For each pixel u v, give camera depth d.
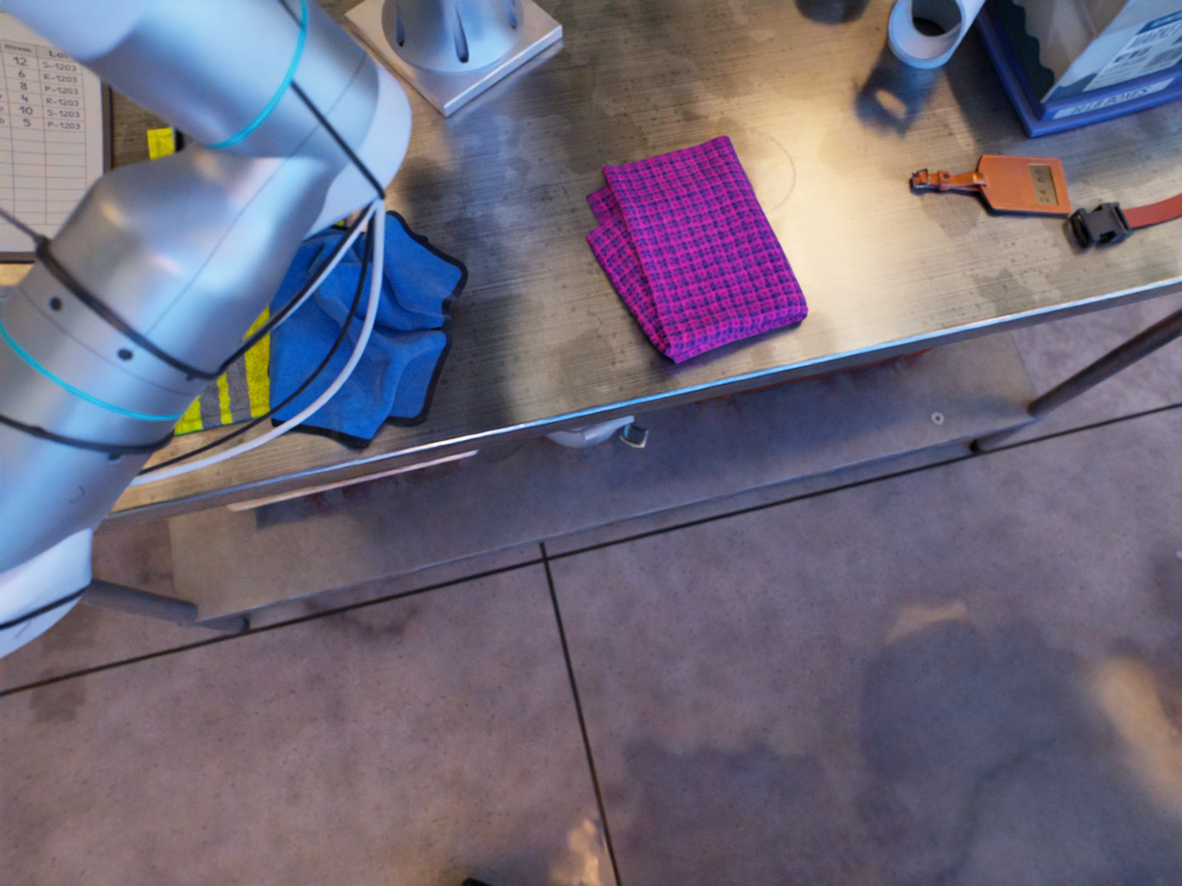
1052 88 0.781
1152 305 1.799
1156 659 1.539
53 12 0.317
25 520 0.436
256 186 0.400
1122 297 0.772
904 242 0.768
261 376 0.682
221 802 1.367
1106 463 1.667
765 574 1.550
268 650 1.453
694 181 0.751
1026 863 1.407
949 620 1.541
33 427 0.407
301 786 1.382
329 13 0.821
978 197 0.791
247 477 0.657
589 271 0.739
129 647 1.440
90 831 1.345
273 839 1.353
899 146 0.806
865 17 0.860
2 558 0.445
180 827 1.351
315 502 1.311
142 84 0.344
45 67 0.767
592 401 0.697
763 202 0.774
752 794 1.419
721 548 1.562
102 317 0.384
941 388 1.443
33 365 0.396
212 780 1.377
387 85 0.424
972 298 0.752
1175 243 0.784
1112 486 1.651
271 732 1.408
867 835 1.408
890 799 1.429
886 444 1.402
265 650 1.452
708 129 0.799
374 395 0.675
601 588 1.523
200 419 0.667
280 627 1.467
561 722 1.440
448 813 1.382
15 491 0.423
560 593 1.515
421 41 0.761
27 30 0.777
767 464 1.377
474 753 1.416
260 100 0.364
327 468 0.665
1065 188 0.795
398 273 0.686
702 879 1.370
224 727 1.406
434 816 1.379
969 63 0.847
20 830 1.345
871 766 1.446
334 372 0.676
